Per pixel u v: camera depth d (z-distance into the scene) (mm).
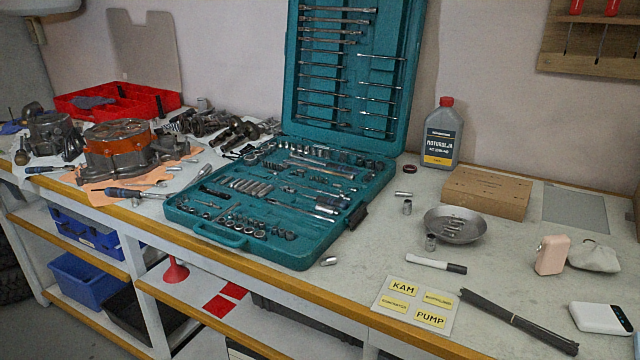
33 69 2412
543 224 1035
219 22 1641
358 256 937
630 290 828
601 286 839
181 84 1909
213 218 1032
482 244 968
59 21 2194
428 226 1002
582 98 1112
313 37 1366
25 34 2337
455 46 1223
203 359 1626
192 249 1005
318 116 1399
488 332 742
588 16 962
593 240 969
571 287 838
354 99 1348
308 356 1108
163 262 1465
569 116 1146
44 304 2026
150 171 1332
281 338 1163
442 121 1235
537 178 1248
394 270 893
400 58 1203
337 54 1313
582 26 1032
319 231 975
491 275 874
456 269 874
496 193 1080
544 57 1103
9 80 2321
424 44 1267
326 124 1390
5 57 2279
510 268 892
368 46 1284
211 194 1137
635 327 746
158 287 1354
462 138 1330
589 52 1047
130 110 1686
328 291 841
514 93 1194
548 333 711
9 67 2306
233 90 1757
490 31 1158
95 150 1281
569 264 900
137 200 1143
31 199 1844
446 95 1298
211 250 967
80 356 1779
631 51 1003
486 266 900
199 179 1282
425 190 1196
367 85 1308
